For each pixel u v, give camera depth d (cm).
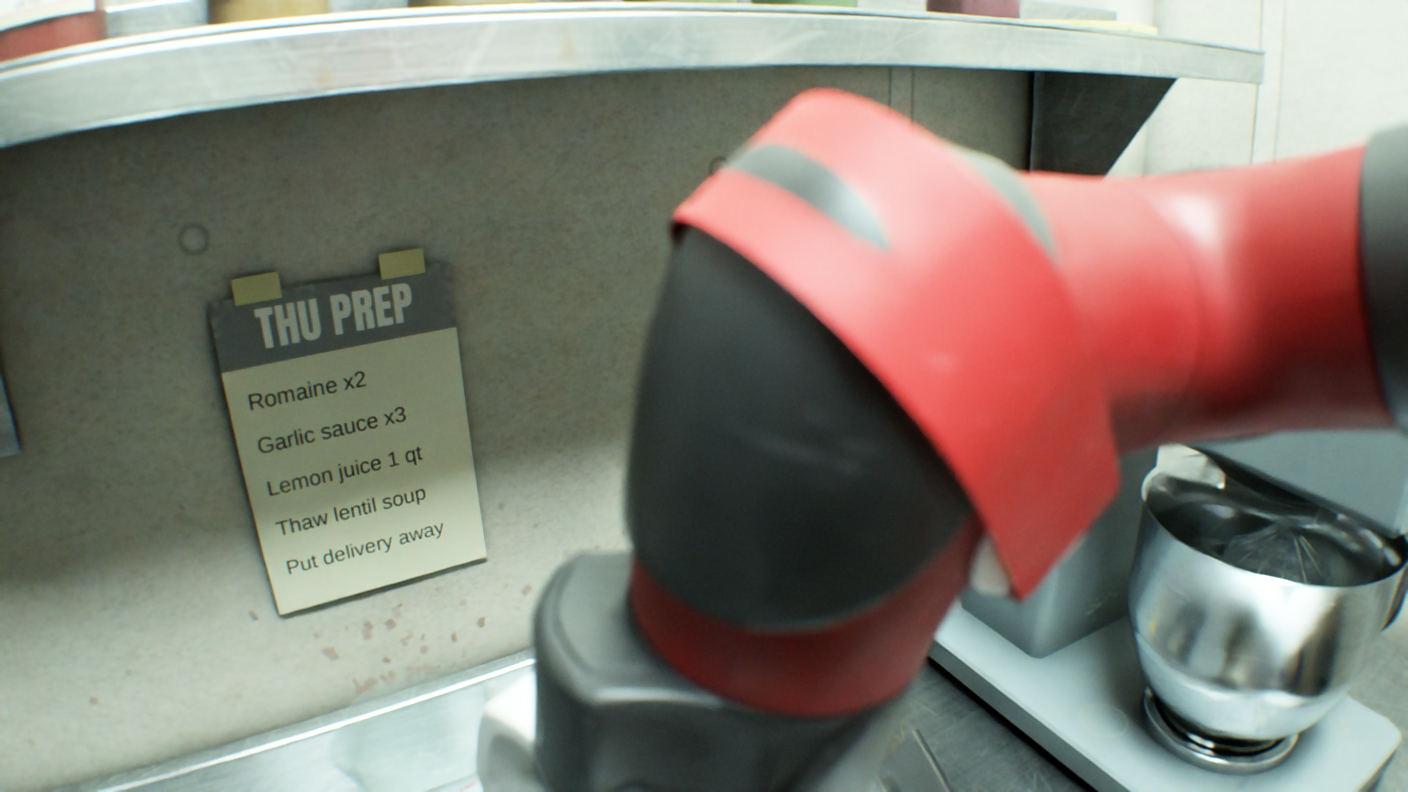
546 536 73.8
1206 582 58.3
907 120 81.4
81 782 57.0
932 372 16.0
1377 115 76.8
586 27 42.4
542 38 41.4
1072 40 61.2
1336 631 54.0
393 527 65.6
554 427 71.2
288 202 55.4
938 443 16.6
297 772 64.5
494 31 40.0
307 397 59.3
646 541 20.1
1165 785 63.8
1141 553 66.3
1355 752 63.3
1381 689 75.4
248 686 63.1
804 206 16.6
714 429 17.7
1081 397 18.1
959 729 77.8
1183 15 93.8
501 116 61.5
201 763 60.2
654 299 72.7
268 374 57.4
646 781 21.9
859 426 16.4
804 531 17.4
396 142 58.1
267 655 63.3
